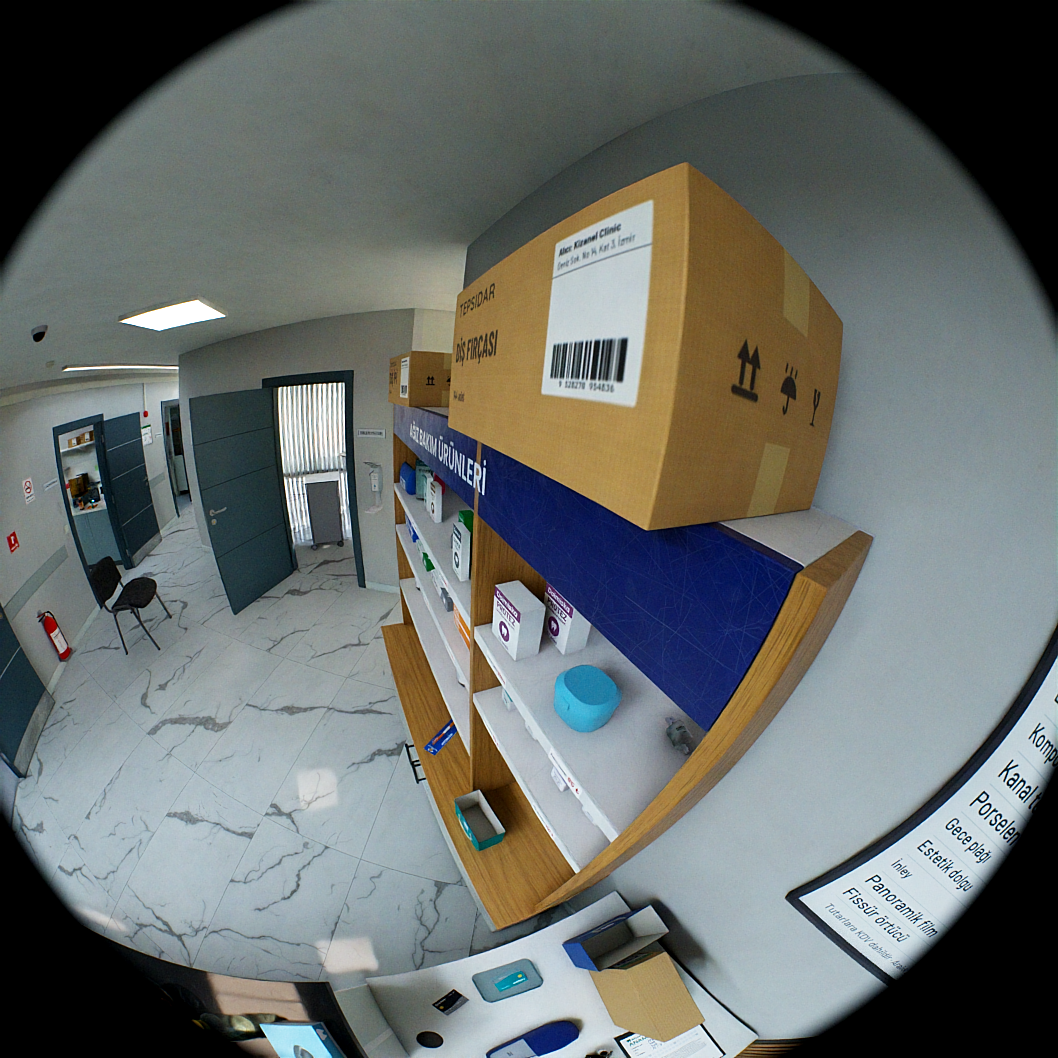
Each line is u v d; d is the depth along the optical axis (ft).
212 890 1.941
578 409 0.675
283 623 8.604
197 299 3.423
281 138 0.888
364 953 2.061
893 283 0.476
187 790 3.398
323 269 3.992
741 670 0.557
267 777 4.455
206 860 2.389
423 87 0.763
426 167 1.751
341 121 0.933
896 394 0.631
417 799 4.900
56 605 3.888
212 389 8.517
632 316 0.495
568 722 1.379
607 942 1.603
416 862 3.778
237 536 8.271
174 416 15.358
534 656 1.827
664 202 0.357
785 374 0.568
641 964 0.955
